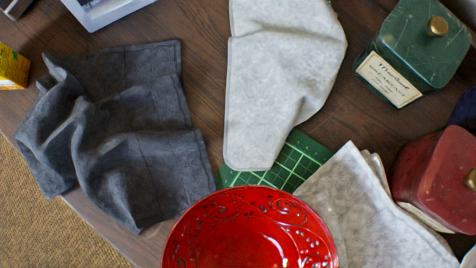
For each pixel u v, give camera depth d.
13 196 1.349
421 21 0.370
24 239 1.324
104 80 0.491
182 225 0.410
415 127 0.481
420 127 0.481
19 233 1.327
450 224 0.344
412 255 0.425
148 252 0.463
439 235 0.423
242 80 0.488
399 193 0.400
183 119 0.482
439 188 0.345
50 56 0.474
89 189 0.438
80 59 0.497
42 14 0.513
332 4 0.508
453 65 0.365
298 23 0.494
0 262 1.309
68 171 0.454
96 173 0.443
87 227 1.330
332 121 0.484
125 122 0.475
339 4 0.507
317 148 0.476
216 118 0.486
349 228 0.441
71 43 0.505
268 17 0.502
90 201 0.445
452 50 0.365
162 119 0.480
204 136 0.483
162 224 0.468
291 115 0.461
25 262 1.310
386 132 0.481
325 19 0.480
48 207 1.342
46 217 1.336
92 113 0.437
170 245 0.404
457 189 0.344
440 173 0.347
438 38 0.366
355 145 0.479
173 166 0.473
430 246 0.419
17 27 0.511
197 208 0.410
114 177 0.446
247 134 0.472
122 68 0.493
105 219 0.470
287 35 0.473
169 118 0.480
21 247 1.319
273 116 0.470
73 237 1.325
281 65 0.478
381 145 0.479
